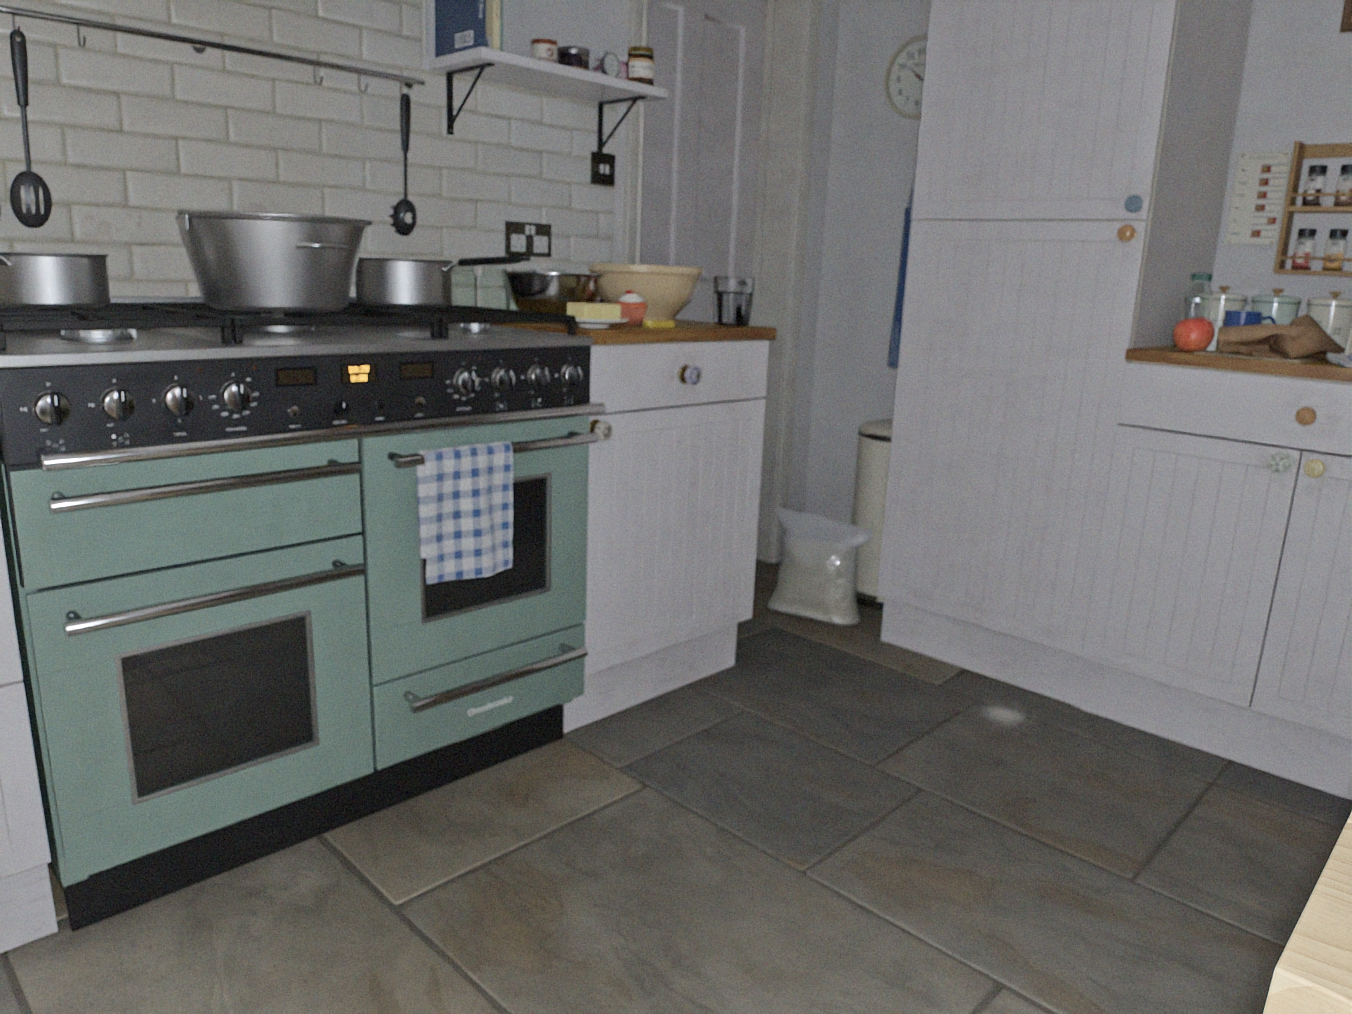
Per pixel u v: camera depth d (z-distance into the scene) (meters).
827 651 2.678
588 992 1.367
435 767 1.867
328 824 1.716
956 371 2.426
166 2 1.741
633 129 2.600
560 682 1.979
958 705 2.365
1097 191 2.116
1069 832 1.822
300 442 1.395
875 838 1.782
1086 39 2.081
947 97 2.332
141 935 1.432
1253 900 1.627
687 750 2.087
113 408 1.255
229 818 1.506
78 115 1.677
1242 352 2.004
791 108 3.123
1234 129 2.377
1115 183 2.086
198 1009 1.295
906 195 3.084
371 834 1.726
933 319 2.450
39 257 1.459
